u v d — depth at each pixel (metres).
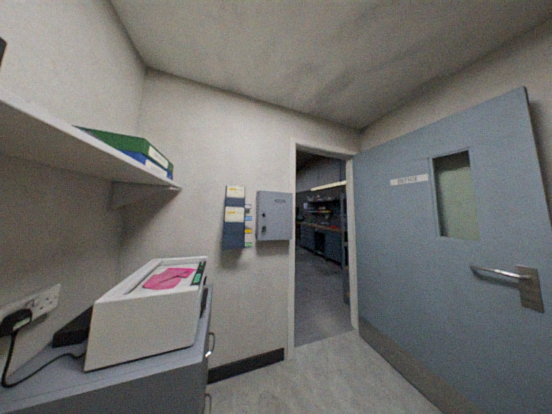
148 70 0.902
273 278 1.031
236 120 1.059
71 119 0.494
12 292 0.376
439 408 0.758
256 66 0.875
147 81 0.894
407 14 0.622
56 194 0.464
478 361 0.655
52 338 0.460
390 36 0.701
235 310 0.928
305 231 3.886
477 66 0.793
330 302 1.652
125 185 0.709
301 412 0.732
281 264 1.062
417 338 0.860
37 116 0.193
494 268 0.633
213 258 0.917
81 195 0.546
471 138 0.716
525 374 0.553
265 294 1.001
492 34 0.677
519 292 0.576
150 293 0.457
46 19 0.409
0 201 0.347
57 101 0.450
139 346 0.429
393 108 1.175
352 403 0.775
